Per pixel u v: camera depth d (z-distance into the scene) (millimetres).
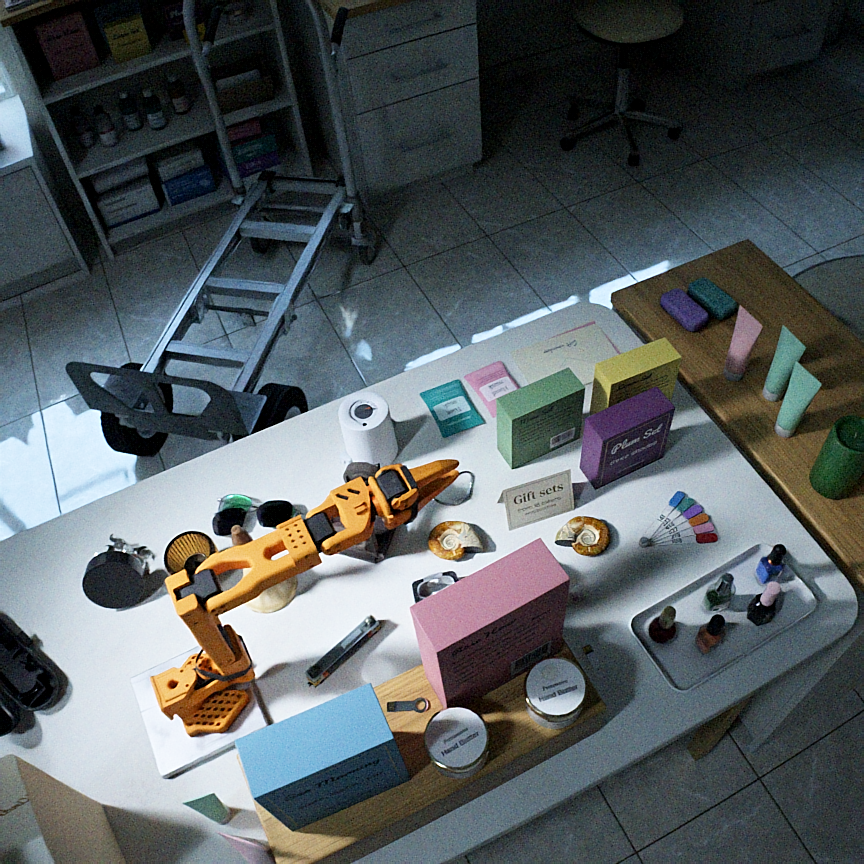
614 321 1370
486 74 3235
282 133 3017
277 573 840
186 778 960
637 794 1599
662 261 2548
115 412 1956
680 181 2797
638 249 2590
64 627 1096
